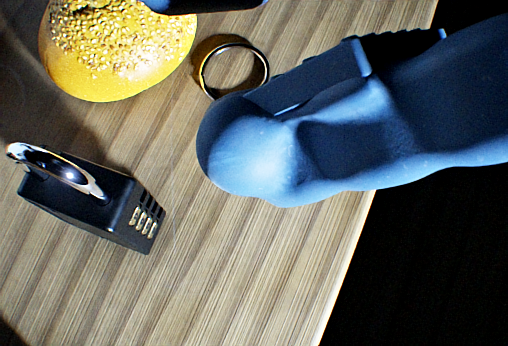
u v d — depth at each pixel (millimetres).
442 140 62
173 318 195
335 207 206
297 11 238
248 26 236
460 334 948
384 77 66
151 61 209
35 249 207
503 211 1022
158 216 199
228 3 104
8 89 233
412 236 1017
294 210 207
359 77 67
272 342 190
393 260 1004
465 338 945
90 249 206
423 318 963
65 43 203
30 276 203
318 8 237
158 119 223
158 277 201
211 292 198
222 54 232
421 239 1014
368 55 67
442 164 65
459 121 59
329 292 195
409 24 232
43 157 134
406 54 73
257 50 228
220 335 192
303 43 232
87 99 217
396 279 991
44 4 249
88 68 204
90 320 196
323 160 79
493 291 970
